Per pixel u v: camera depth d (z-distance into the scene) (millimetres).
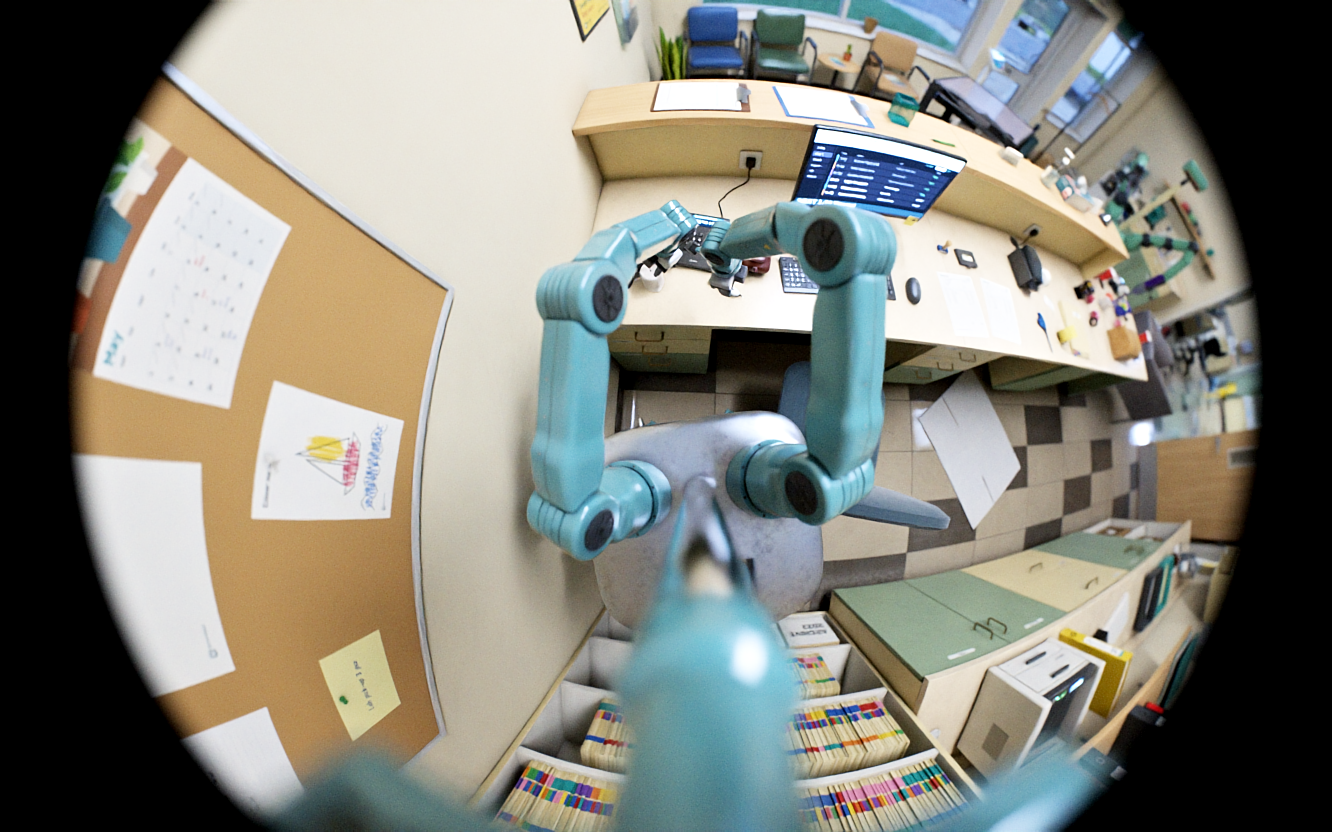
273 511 144
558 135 685
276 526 144
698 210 1015
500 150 474
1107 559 507
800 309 898
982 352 855
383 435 303
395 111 225
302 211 155
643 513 493
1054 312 764
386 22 134
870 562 1332
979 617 672
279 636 107
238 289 108
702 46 1776
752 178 1028
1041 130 1245
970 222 900
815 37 1548
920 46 1319
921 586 1082
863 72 1683
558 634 807
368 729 149
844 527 1396
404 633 275
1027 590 685
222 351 100
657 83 769
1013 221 789
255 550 115
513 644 560
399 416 332
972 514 1274
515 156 527
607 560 565
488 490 551
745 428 591
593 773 395
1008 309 804
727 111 696
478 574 488
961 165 525
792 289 902
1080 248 673
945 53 1252
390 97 207
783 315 900
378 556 270
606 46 852
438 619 360
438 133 314
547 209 712
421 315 362
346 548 225
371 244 256
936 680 463
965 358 947
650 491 528
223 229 79
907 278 880
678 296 949
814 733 513
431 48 223
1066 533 1063
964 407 1416
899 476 1408
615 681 63
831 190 763
